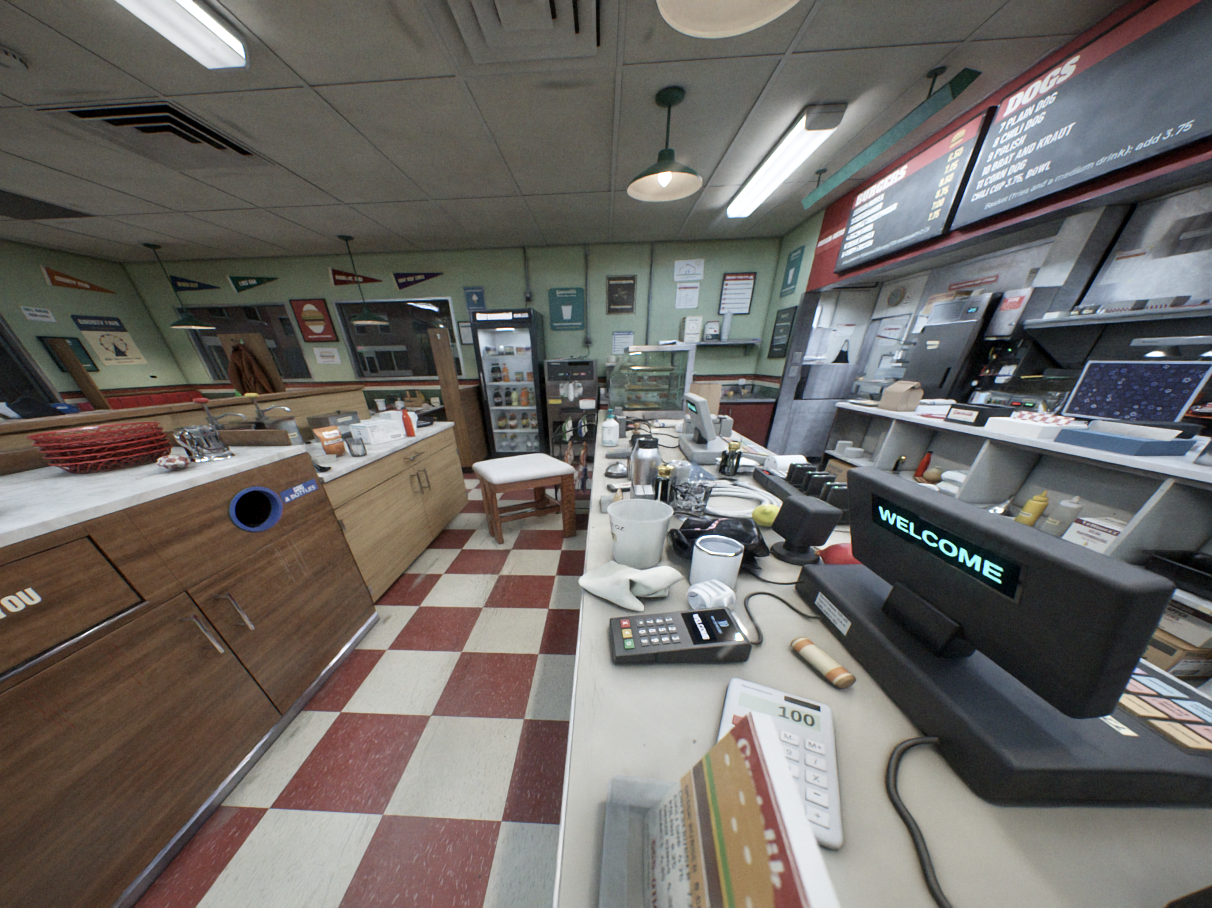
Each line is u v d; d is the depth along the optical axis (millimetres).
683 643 483
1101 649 266
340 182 2363
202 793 977
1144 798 323
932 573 405
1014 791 322
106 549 787
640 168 2267
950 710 361
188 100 1608
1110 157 1248
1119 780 309
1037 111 1459
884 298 6048
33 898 687
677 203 2794
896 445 2344
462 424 3695
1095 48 1287
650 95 1638
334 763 1125
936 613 413
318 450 1825
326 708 1305
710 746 386
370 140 1923
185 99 1597
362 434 1919
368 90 1571
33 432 1073
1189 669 1191
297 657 1280
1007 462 1759
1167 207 2807
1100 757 312
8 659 660
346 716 1274
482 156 2095
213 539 1003
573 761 374
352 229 3192
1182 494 1178
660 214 3003
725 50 1403
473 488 3529
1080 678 288
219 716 1020
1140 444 1247
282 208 2727
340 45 1347
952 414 1921
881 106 1741
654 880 270
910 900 275
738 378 4322
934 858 297
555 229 3299
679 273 3828
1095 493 1543
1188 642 1183
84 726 754
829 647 513
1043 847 302
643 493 810
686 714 421
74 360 3575
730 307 3946
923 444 2331
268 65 1429
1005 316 3538
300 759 1138
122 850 815
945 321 4085
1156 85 1145
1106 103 1259
